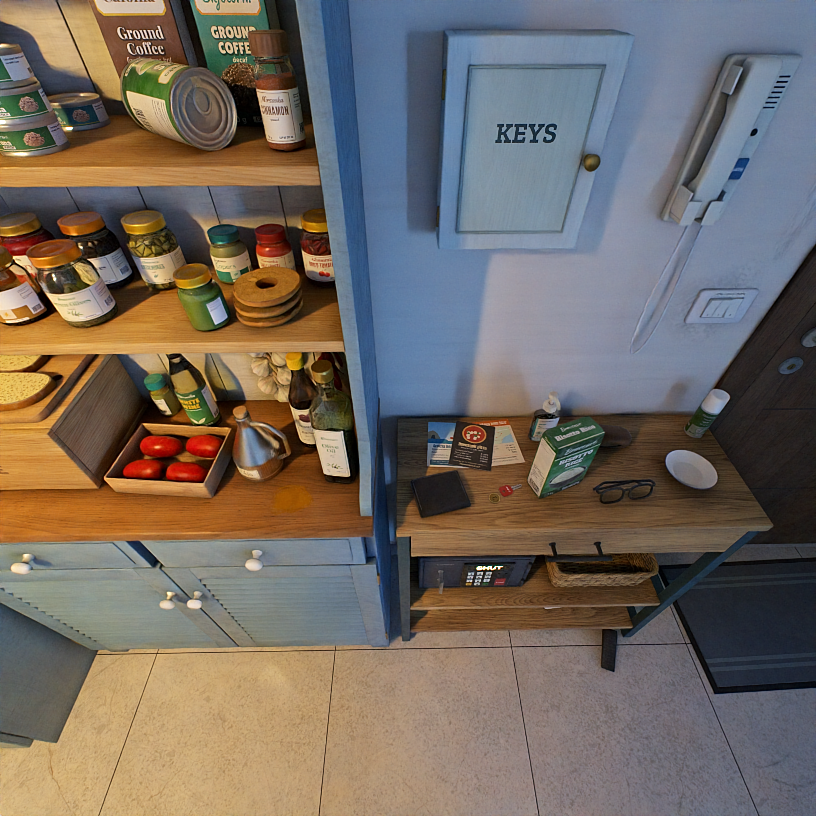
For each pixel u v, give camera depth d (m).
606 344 0.948
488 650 1.432
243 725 1.289
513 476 0.965
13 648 1.123
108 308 0.638
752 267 0.819
